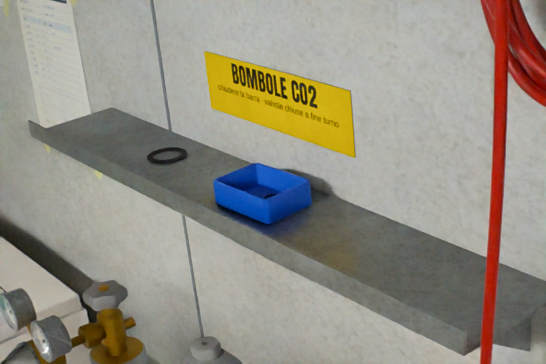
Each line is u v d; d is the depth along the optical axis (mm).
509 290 856
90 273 1737
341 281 881
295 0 1020
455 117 892
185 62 1236
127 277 1609
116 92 1418
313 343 1216
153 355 1634
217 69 1180
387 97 957
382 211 1022
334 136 1042
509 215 877
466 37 847
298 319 1226
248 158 1194
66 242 1782
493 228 734
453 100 886
